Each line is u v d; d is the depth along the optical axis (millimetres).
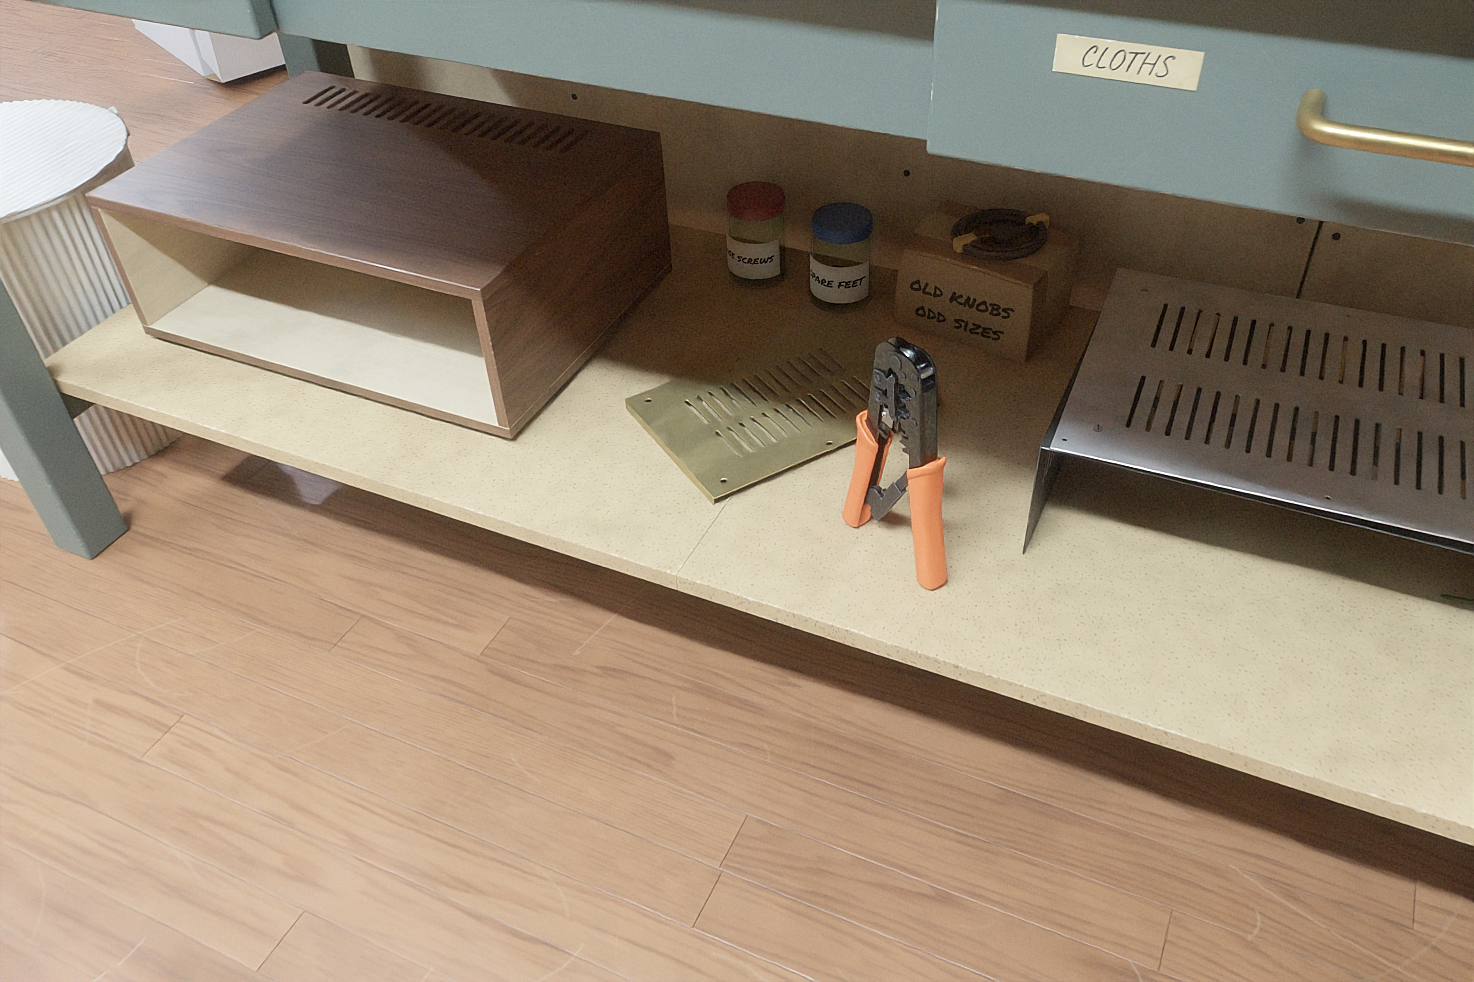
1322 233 1141
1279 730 841
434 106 1272
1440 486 855
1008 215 1196
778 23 587
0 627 1237
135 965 956
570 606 1231
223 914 987
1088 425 899
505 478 1074
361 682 1166
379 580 1269
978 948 942
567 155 1175
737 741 1097
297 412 1158
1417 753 823
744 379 1172
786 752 1086
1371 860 986
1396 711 850
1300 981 913
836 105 601
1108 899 968
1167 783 1048
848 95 595
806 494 1043
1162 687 873
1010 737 1090
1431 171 484
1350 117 485
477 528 1323
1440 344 959
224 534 1331
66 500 1256
